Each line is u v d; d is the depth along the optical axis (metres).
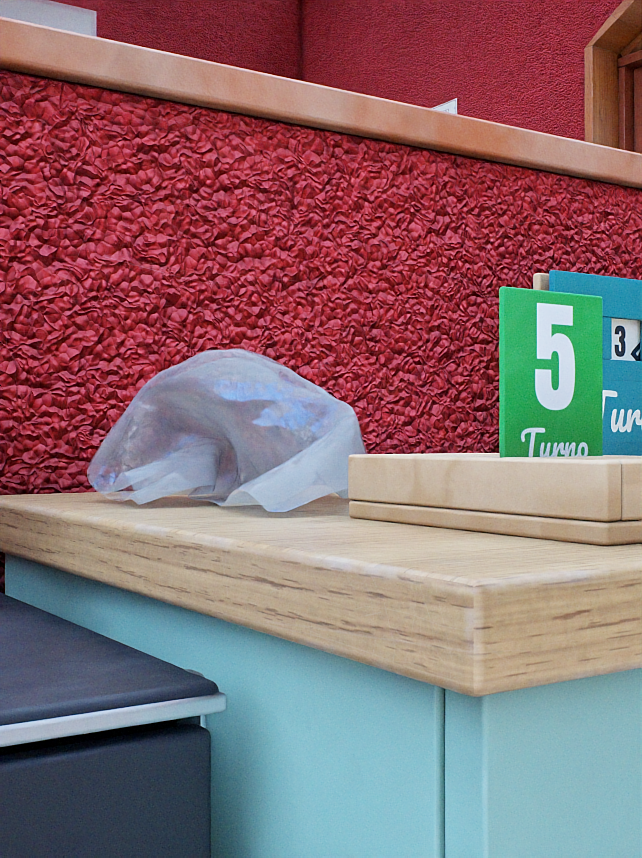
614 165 0.967
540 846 0.303
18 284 0.677
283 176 0.784
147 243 0.725
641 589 0.297
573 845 0.310
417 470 0.426
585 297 0.427
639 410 0.874
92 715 0.346
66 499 0.609
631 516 0.351
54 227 0.690
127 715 0.352
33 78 0.683
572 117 4.144
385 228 0.835
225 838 0.415
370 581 0.299
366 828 0.335
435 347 0.863
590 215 0.961
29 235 0.681
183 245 0.740
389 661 0.292
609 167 0.963
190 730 0.369
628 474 0.350
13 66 0.671
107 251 0.709
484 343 0.892
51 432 0.688
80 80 0.698
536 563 0.300
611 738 0.319
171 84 0.727
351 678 0.342
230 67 0.754
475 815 0.295
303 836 0.367
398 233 0.842
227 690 0.413
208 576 0.383
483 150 0.882
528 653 0.273
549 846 0.305
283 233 0.784
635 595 0.295
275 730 0.383
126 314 0.717
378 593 0.296
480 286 0.889
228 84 0.751
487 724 0.292
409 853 0.317
